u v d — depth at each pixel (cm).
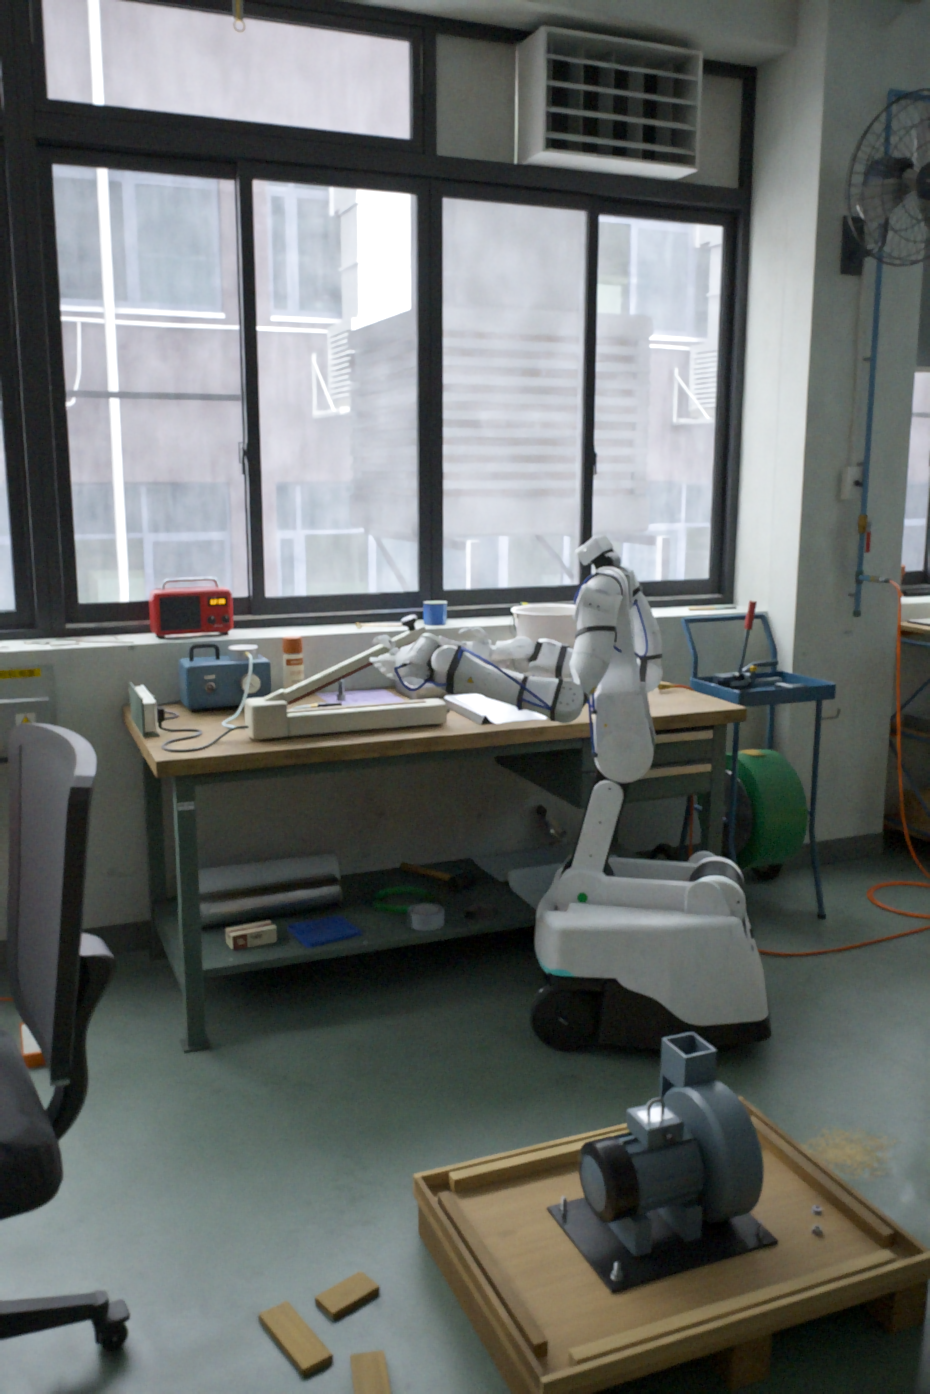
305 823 395.5
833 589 442.6
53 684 355.1
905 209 382.9
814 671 446.0
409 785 407.7
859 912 414.7
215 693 353.1
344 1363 204.7
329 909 367.0
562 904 322.1
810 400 423.4
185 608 373.8
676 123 414.3
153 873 369.3
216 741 314.4
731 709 360.4
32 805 201.9
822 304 418.1
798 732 448.3
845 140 409.7
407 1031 326.4
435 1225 225.9
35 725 200.8
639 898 317.4
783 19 410.4
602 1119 282.2
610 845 321.0
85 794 166.9
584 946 305.3
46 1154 174.4
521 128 403.8
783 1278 210.7
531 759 379.8
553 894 341.9
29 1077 199.3
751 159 440.5
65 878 168.2
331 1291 220.6
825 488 432.9
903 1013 337.5
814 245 413.0
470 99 399.3
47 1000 193.3
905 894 432.4
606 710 309.6
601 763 312.5
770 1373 202.5
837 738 456.2
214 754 302.0
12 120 343.7
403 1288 223.7
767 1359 200.6
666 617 435.7
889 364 434.0
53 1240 237.3
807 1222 226.4
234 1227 241.6
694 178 436.7
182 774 298.4
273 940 341.3
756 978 310.0
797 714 446.6
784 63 420.5
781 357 434.1
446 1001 344.9
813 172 410.6
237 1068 306.0
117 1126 278.7
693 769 358.7
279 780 389.3
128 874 375.4
